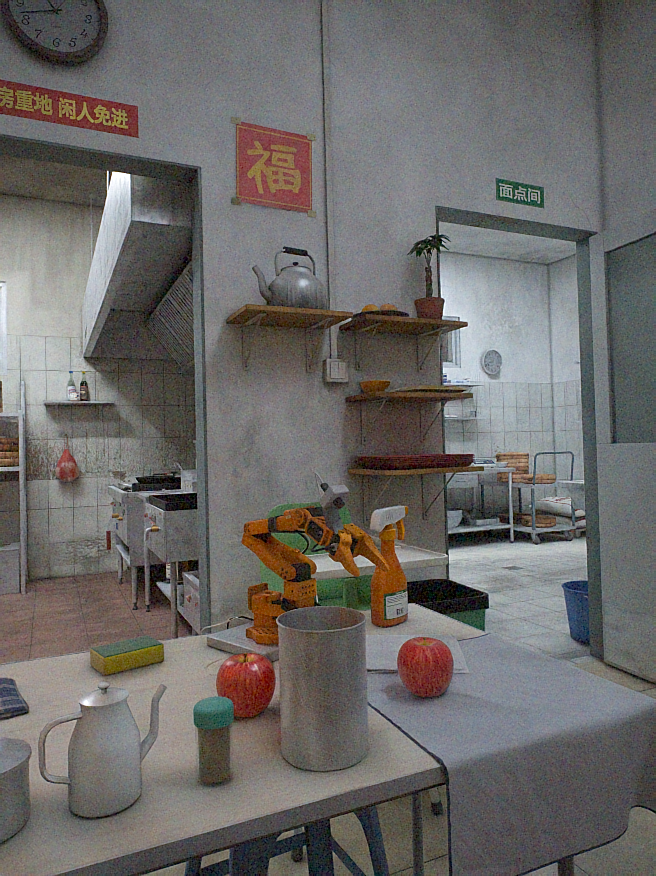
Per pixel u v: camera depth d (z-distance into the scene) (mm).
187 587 3125
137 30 2126
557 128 2913
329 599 2079
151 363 5726
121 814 588
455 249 7068
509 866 688
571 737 731
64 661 1027
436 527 2568
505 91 2790
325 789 622
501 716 776
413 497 2527
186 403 5848
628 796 767
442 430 2592
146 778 652
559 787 720
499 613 3858
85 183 5093
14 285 5276
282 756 691
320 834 1415
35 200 5363
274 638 1033
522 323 7563
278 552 1072
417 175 2581
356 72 2476
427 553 1780
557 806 718
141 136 2121
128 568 5510
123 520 4319
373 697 845
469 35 2715
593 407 3023
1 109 1946
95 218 5561
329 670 657
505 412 7414
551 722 753
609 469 2875
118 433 5588
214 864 1314
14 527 5221
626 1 2877
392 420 2497
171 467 5773
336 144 2430
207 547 2169
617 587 2842
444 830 1702
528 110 2843
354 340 2436
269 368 2287
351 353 2429
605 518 2902
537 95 2868
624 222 2769
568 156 2937
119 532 4578
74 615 4076
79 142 2038
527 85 2845
